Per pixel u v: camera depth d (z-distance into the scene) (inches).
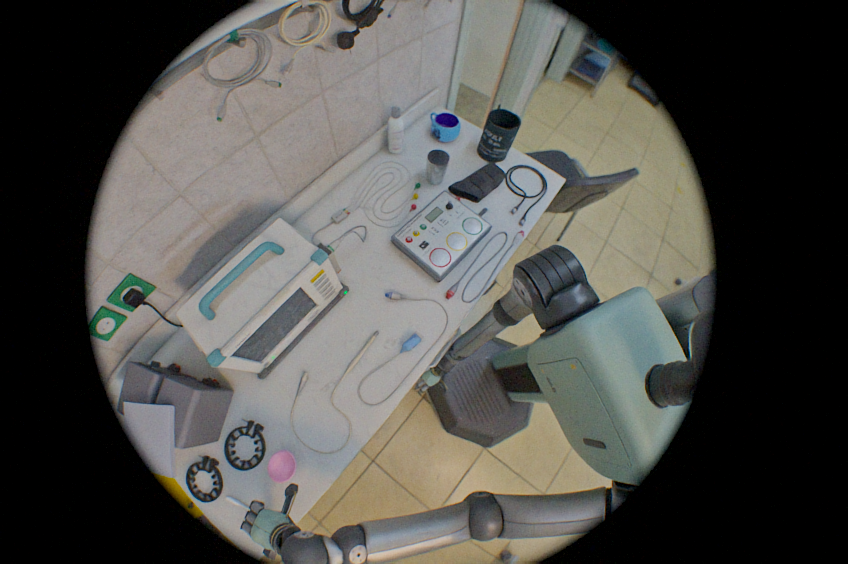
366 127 33.48
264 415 24.85
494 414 48.13
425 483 51.99
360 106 30.22
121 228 17.38
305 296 23.86
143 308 23.05
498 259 31.69
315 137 28.10
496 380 50.47
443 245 30.15
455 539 17.36
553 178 36.75
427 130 39.55
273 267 21.45
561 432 55.78
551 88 102.32
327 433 24.48
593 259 72.21
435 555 46.48
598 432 16.06
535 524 16.84
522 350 39.08
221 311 19.98
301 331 27.41
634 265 71.90
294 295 22.21
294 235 22.58
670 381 12.26
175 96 15.22
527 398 41.94
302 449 23.86
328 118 27.83
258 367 24.41
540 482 51.92
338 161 33.26
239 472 22.78
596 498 15.96
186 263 24.58
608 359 14.54
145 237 19.60
